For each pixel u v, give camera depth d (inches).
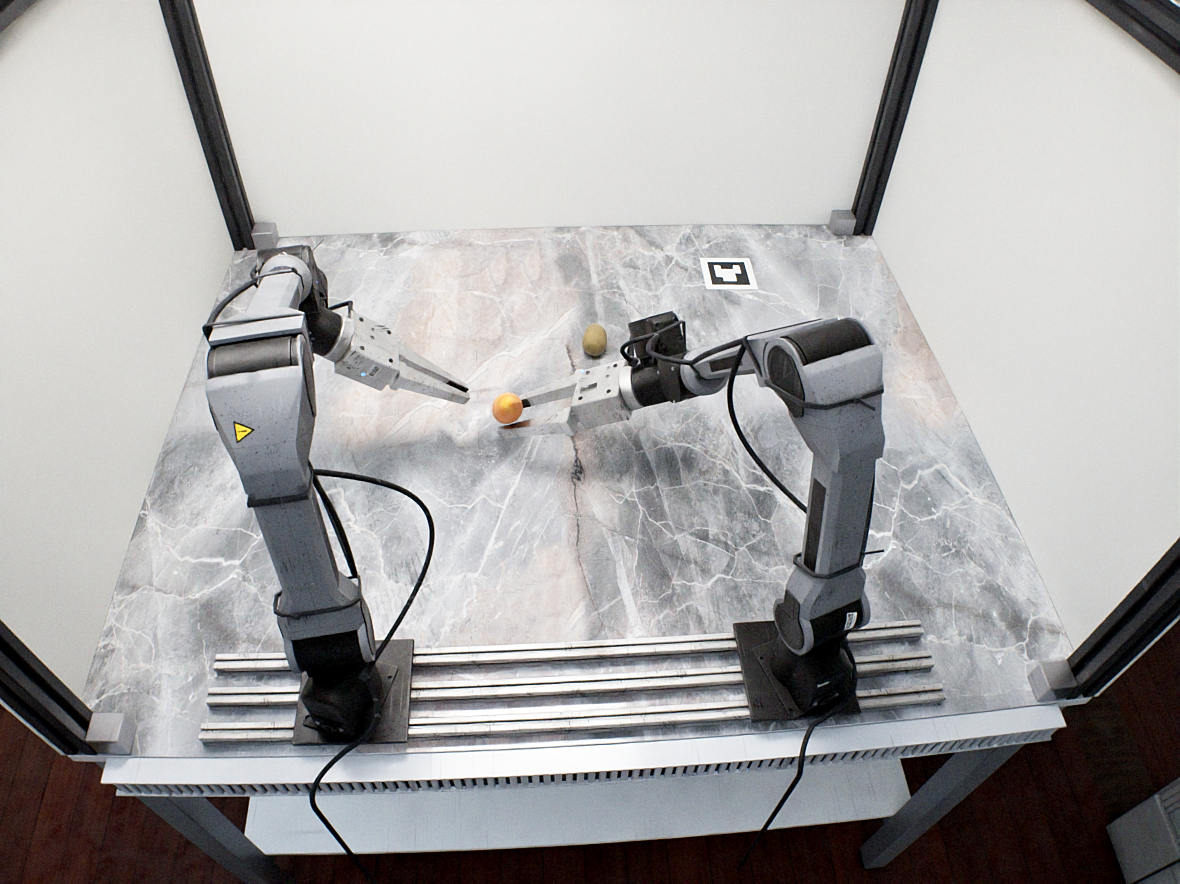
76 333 37.27
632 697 37.27
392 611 39.91
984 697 37.36
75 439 37.00
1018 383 43.48
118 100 41.08
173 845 61.80
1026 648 39.08
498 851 62.82
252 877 52.04
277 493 26.93
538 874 61.74
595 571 41.74
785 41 51.97
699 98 54.74
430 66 51.77
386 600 40.31
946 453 47.56
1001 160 43.62
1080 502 38.35
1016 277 43.07
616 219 61.66
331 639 31.31
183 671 37.35
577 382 44.14
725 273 58.45
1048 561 41.15
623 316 55.00
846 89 54.71
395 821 55.43
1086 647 35.66
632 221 61.88
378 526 43.25
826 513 29.21
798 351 27.16
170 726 35.53
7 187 31.51
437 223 60.79
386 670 36.55
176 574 40.88
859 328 28.00
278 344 26.61
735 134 56.93
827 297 56.99
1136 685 72.57
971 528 43.95
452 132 55.40
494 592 40.79
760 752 35.73
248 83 51.42
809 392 26.98
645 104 54.85
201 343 52.52
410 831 55.01
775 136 57.20
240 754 34.86
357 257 58.88
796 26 51.23
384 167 56.97
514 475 45.76
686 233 61.66
